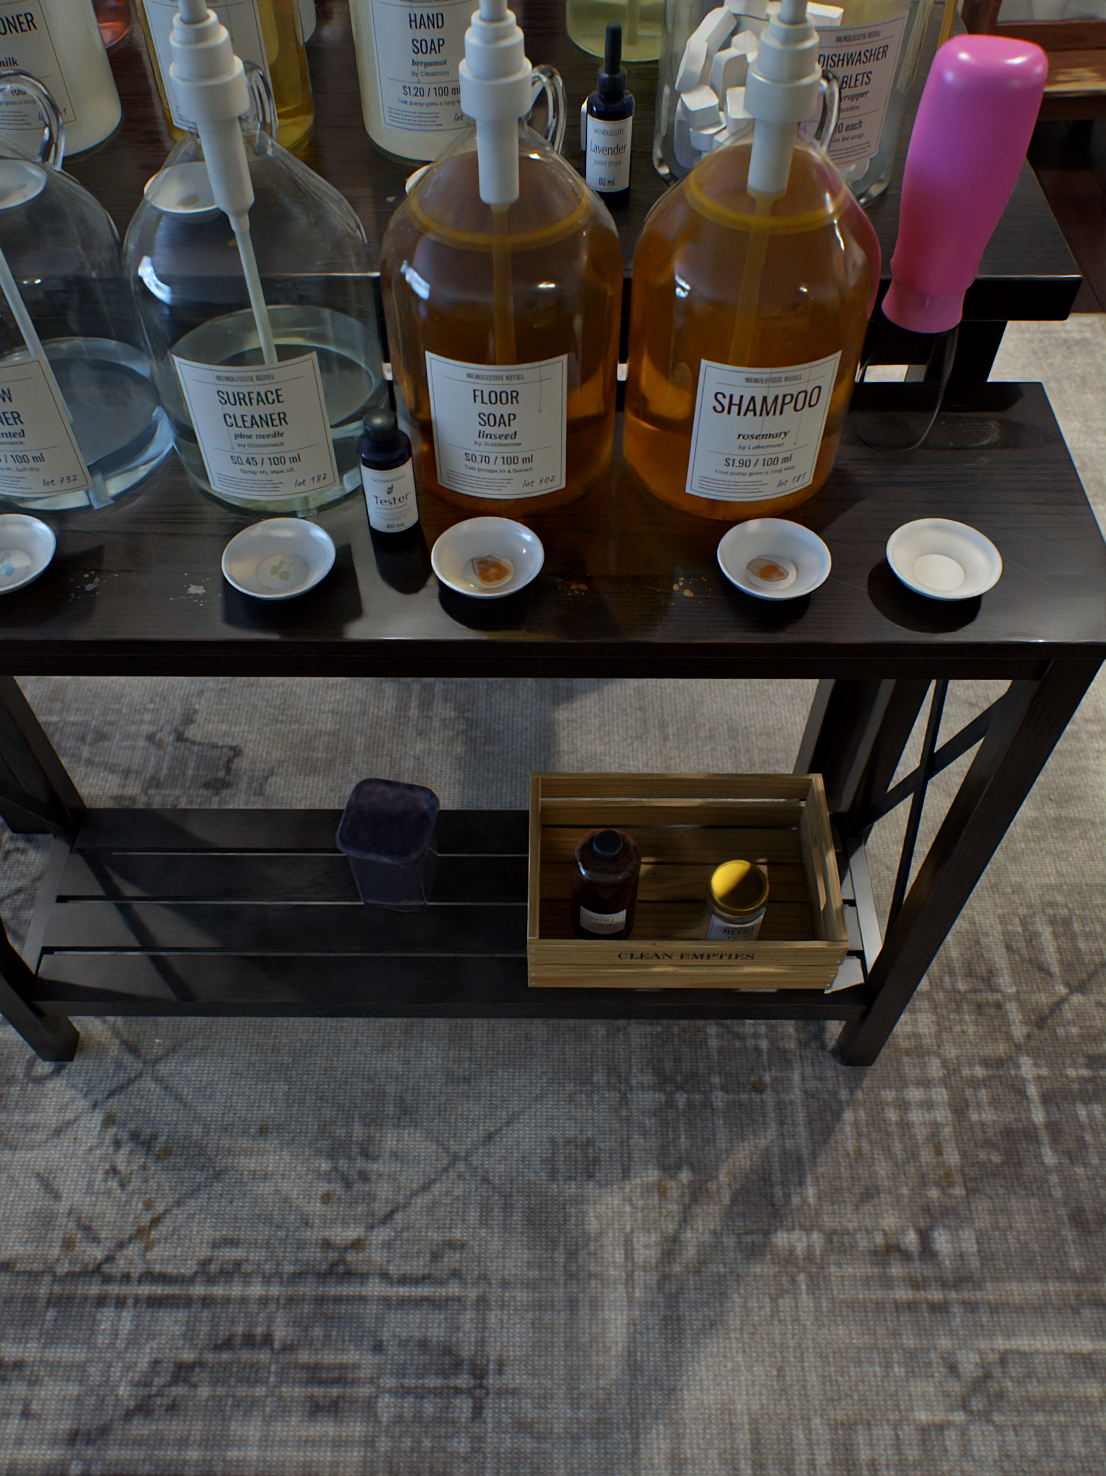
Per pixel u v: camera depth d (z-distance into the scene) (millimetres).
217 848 1458
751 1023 1496
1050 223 973
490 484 846
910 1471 1205
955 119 728
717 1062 1465
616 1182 1378
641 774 1384
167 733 1773
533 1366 1263
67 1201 1366
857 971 1356
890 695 1256
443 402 801
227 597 846
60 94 980
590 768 1734
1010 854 1644
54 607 841
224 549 876
